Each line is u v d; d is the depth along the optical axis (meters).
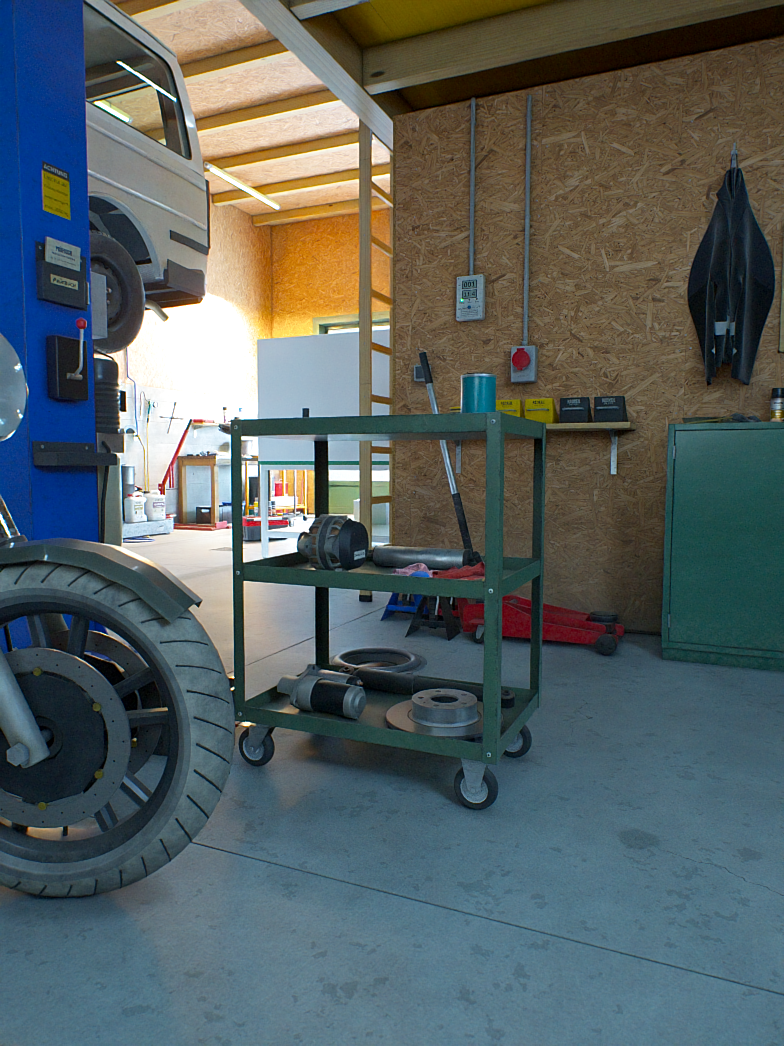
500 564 1.498
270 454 5.666
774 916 1.222
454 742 1.556
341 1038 0.960
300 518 10.245
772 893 1.287
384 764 1.838
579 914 1.226
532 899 1.268
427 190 3.509
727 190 2.922
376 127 3.673
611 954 1.126
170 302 4.915
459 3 2.962
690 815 1.574
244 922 1.203
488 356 3.446
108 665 1.320
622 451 3.235
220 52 6.383
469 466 3.520
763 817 1.566
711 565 2.733
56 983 1.060
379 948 1.139
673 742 1.988
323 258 10.707
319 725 1.687
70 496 2.742
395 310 3.617
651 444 3.184
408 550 1.927
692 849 1.434
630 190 3.148
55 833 1.284
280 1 2.680
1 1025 0.981
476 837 1.479
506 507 3.461
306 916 1.219
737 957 1.120
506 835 1.487
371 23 3.098
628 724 2.126
